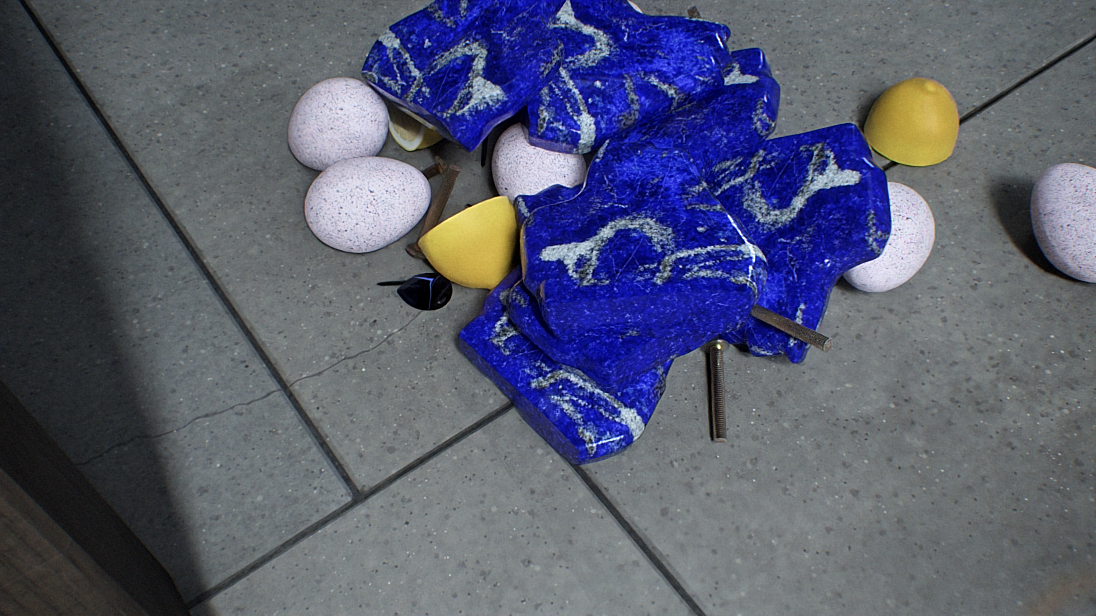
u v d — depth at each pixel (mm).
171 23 746
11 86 701
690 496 508
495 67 551
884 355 563
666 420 536
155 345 565
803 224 547
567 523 499
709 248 481
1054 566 486
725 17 754
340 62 719
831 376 554
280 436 529
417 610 471
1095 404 544
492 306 546
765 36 740
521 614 470
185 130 674
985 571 485
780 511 504
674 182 523
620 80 578
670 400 544
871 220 525
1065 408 542
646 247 486
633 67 585
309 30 741
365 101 601
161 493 508
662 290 464
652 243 487
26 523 266
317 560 486
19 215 626
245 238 615
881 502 507
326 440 530
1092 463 521
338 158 611
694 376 554
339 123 596
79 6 758
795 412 539
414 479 514
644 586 479
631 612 471
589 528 497
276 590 477
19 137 669
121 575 336
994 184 646
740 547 492
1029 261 606
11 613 289
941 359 561
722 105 593
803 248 541
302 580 480
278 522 499
